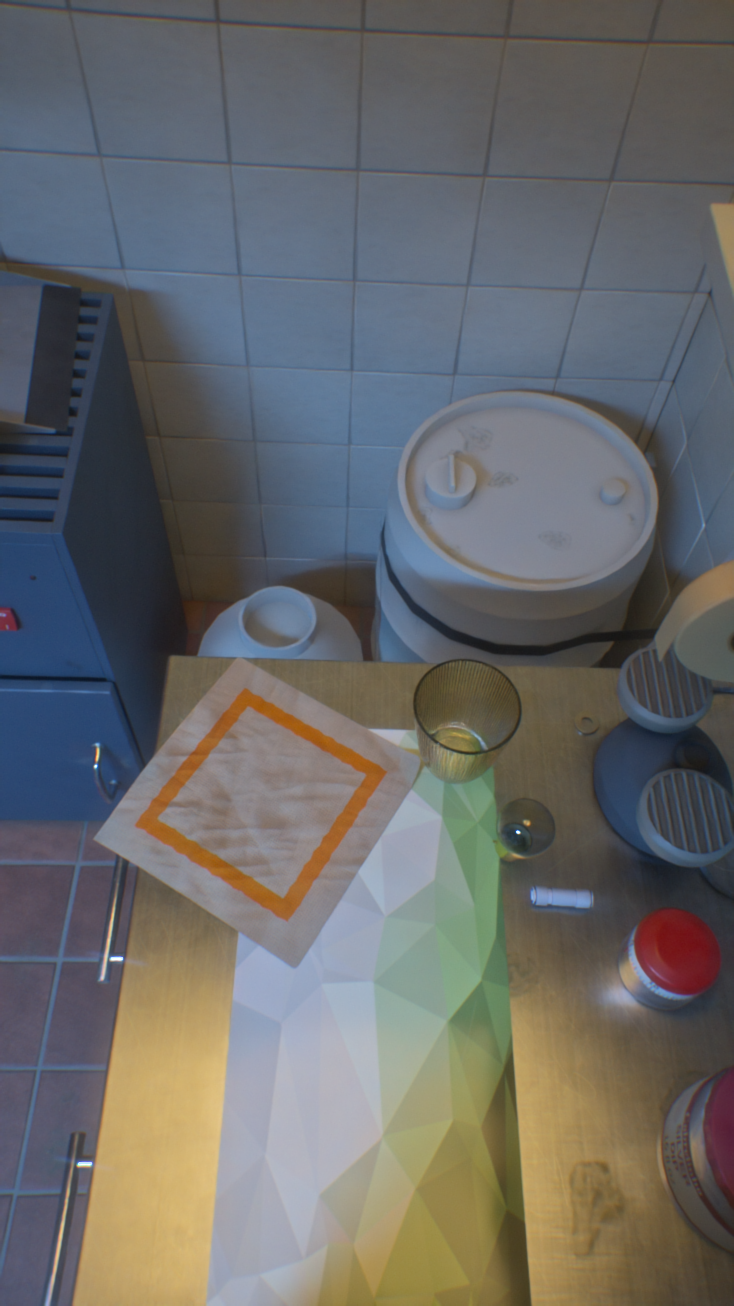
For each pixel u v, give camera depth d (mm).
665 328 1387
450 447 1397
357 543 1796
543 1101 709
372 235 1265
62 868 1661
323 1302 640
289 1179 674
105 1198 666
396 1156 684
